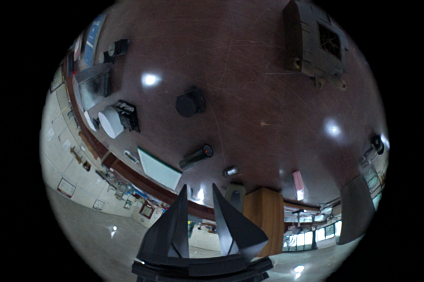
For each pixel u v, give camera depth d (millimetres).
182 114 152
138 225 4778
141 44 98
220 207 73
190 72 135
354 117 68
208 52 109
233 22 68
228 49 101
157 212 6789
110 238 1131
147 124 239
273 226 208
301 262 1292
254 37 79
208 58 115
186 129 218
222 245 65
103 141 502
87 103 120
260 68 108
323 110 106
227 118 177
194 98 139
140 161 432
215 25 76
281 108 137
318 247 1534
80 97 83
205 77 137
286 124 151
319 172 196
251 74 118
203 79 140
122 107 205
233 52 102
